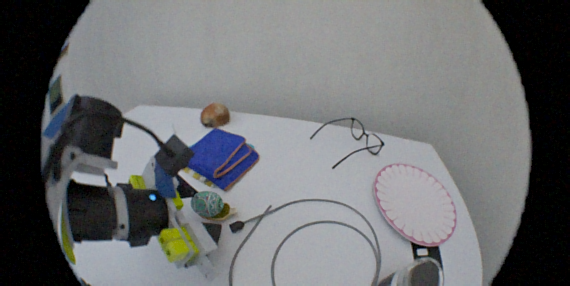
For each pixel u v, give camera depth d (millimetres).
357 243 231
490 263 124
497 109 227
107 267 132
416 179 326
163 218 147
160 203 151
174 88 707
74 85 956
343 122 633
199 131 480
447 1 237
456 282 129
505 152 195
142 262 171
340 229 253
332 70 529
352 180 343
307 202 298
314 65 533
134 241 106
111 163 99
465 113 401
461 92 412
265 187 323
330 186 329
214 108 485
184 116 564
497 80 202
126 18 478
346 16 410
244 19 477
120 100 855
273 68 570
